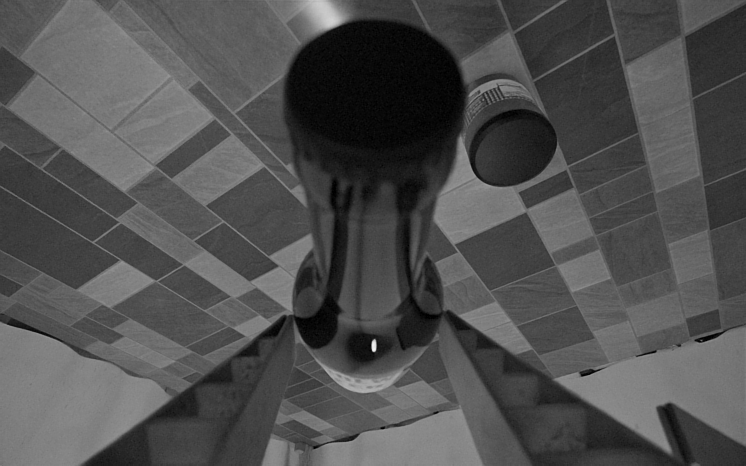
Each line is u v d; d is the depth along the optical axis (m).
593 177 0.418
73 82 0.343
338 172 0.050
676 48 0.330
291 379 0.710
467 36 0.321
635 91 0.354
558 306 0.571
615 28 0.319
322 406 0.787
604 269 0.517
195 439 0.085
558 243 0.484
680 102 0.362
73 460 0.570
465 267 0.512
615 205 0.444
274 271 0.513
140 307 0.561
